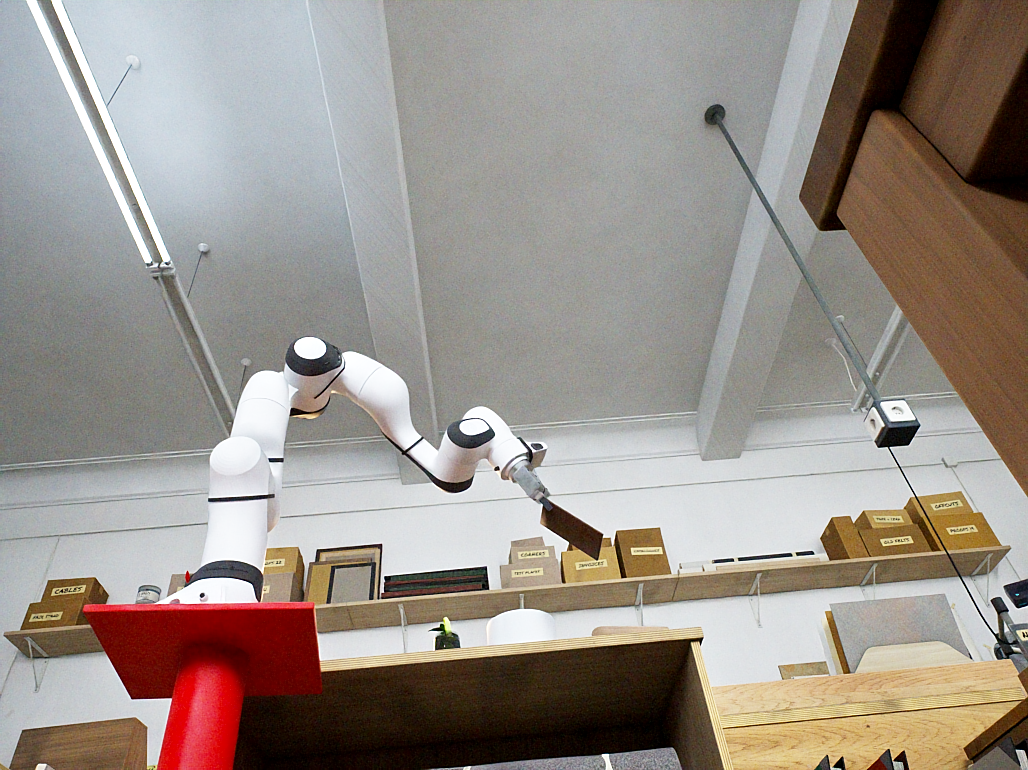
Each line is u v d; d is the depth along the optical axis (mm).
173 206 4135
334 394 5313
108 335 4755
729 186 4339
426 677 1540
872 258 423
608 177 4230
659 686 1679
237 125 3832
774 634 4790
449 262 4565
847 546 4879
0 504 5569
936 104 376
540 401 5548
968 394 349
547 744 1818
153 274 3713
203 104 3739
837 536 4973
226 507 1400
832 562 4767
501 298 4804
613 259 4652
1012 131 340
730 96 3940
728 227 4549
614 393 5552
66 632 4582
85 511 5542
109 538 5378
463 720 1729
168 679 1318
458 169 4116
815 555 4829
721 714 1909
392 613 4751
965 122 356
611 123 3995
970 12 347
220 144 3898
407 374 4800
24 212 4086
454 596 4660
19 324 4634
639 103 3926
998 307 326
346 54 3324
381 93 3464
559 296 4832
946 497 5117
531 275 4690
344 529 5390
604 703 1726
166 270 3726
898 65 398
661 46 3720
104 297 4540
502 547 5263
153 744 4408
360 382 1723
